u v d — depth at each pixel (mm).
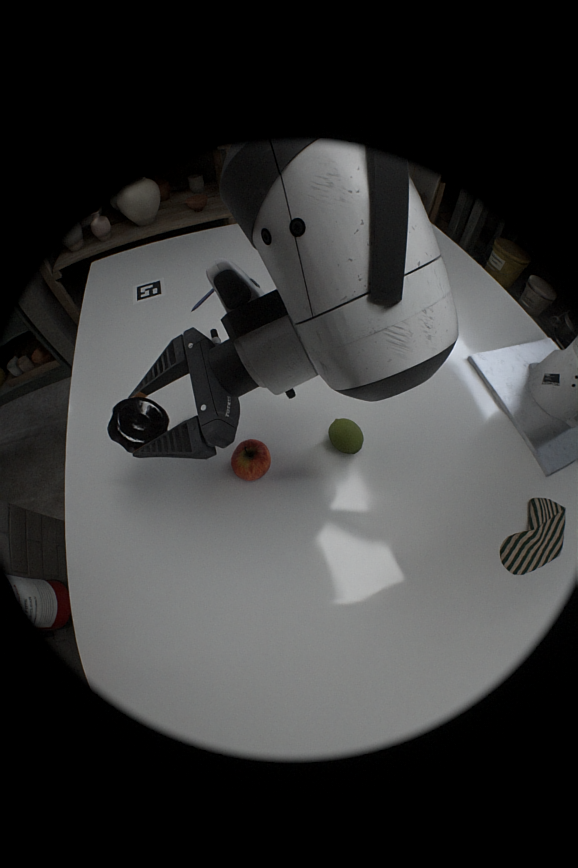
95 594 415
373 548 450
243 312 214
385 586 425
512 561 432
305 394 578
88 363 624
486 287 749
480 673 361
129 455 521
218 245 830
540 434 524
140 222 1086
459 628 394
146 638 391
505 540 448
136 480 500
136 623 399
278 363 231
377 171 94
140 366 615
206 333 655
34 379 1454
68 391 1529
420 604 412
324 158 95
